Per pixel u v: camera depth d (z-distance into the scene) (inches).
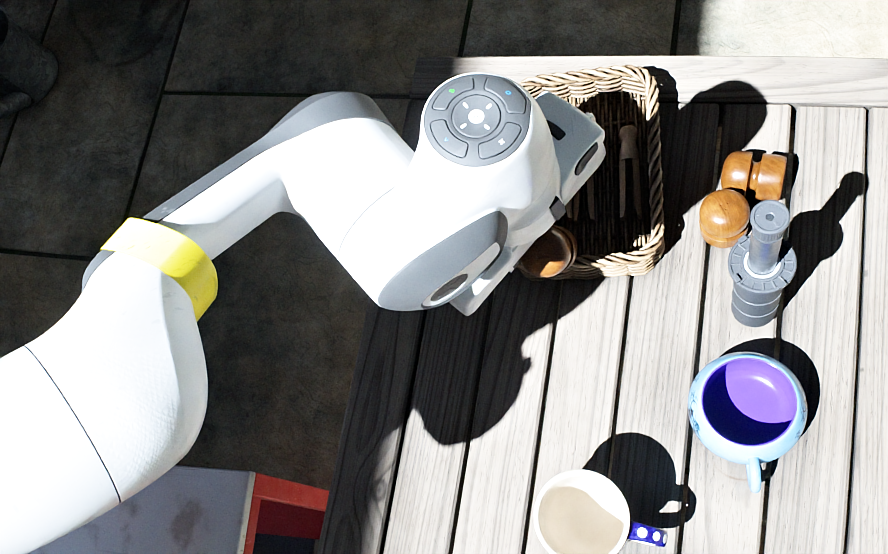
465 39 79.51
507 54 77.52
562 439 37.14
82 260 83.89
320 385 72.70
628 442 36.36
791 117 39.70
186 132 84.98
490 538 36.72
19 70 87.81
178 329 20.87
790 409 34.61
